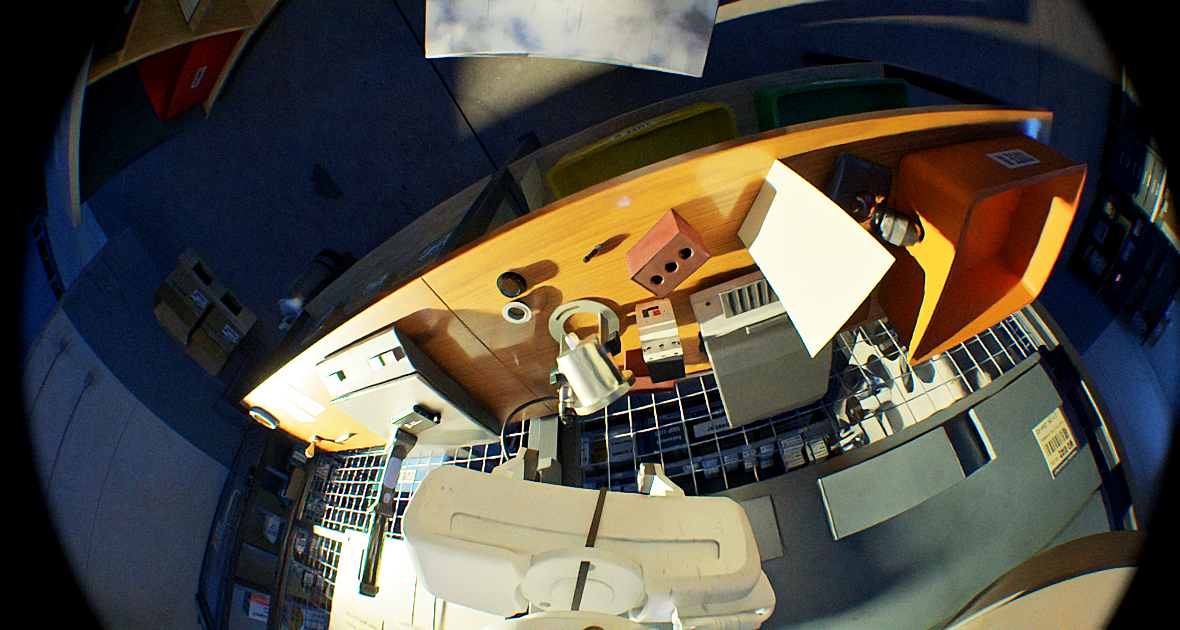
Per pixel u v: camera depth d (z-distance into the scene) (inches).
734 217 13.38
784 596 12.03
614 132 26.64
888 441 14.55
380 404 19.89
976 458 10.43
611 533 5.91
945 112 7.85
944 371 25.81
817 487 15.16
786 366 13.43
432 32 11.07
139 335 31.66
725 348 13.37
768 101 20.85
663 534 6.00
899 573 9.59
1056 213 6.13
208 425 53.40
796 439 70.89
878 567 10.50
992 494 8.52
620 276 15.71
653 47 12.76
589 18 11.57
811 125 10.42
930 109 8.36
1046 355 9.86
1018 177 5.50
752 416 15.99
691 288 16.37
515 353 19.66
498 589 4.54
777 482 16.51
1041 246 8.34
